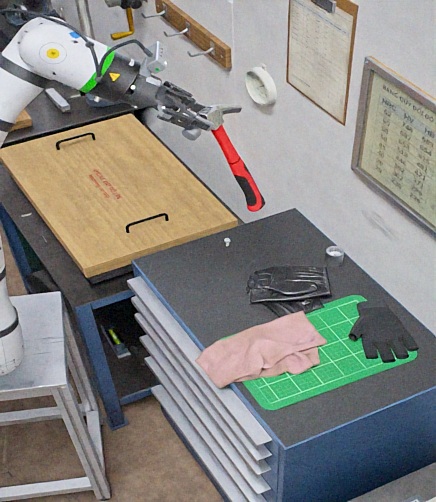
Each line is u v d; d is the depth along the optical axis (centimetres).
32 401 294.1
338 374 183.5
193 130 158.6
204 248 213.8
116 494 267.0
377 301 196.2
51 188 246.1
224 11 207.1
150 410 290.1
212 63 228.1
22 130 277.1
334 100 180.9
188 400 215.9
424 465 220.6
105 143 261.5
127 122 269.5
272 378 183.1
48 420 288.1
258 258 210.7
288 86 196.8
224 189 265.9
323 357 187.0
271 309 197.3
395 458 205.7
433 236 170.2
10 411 291.2
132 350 288.1
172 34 225.8
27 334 215.2
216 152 256.7
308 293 198.6
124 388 276.5
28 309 221.5
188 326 194.9
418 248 180.5
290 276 202.8
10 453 278.9
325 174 201.6
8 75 158.6
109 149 259.2
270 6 186.4
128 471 272.9
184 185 245.7
